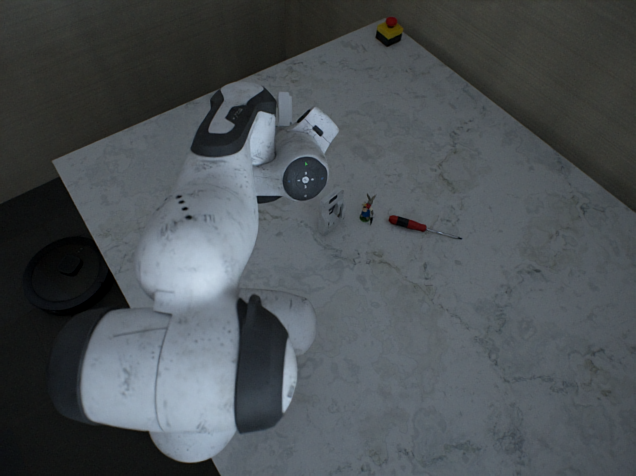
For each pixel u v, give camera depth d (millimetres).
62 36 1793
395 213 1268
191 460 460
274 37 2458
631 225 1268
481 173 1352
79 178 1303
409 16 1686
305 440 956
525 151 1403
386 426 975
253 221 487
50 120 2013
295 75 1560
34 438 1631
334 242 1213
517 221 1265
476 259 1197
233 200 464
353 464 935
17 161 2057
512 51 1411
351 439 960
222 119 563
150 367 363
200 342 373
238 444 949
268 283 1145
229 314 393
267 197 719
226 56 2352
